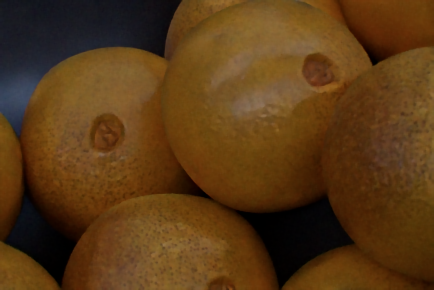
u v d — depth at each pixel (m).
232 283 0.422
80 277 0.426
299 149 0.417
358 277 0.405
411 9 0.484
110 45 0.572
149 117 0.459
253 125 0.414
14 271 0.408
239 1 0.490
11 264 0.410
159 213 0.428
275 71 0.414
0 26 0.567
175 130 0.433
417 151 0.370
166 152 0.461
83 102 0.460
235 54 0.419
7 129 0.463
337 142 0.391
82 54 0.483
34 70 0.562
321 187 0.434
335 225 0.523
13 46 0.565
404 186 0.372
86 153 0.456
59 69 0.478
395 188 0.373
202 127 0.422
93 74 0.467
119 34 0.575
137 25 0.577
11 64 0.561
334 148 0.393
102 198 0.459
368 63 0.440
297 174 0.422
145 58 0.478
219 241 0.425
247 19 0.427
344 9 0.508
